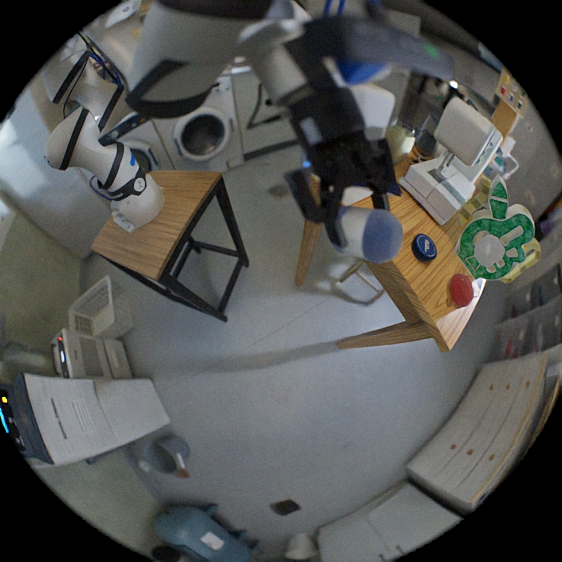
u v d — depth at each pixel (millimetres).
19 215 371
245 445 711
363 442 676
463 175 321
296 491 559
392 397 770
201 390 840
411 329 339
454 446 345
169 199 489
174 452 554
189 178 524
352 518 356
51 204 613
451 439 419
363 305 1001
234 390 843
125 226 448
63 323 703
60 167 163
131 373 828
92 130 179
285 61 86
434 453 428
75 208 808
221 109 987
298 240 1187
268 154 1614
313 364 888
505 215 141
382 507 322
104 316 1003
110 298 811
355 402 786
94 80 95
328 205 180
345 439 698
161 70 63
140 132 791
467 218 236
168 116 129
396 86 1119
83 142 175
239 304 1032
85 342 592
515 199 839
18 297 339
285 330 967
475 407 455
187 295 543
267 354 919
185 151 1102
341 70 74
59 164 155
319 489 555
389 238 171
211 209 1331
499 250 181
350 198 357
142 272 391
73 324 767
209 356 918
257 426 760
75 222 879
